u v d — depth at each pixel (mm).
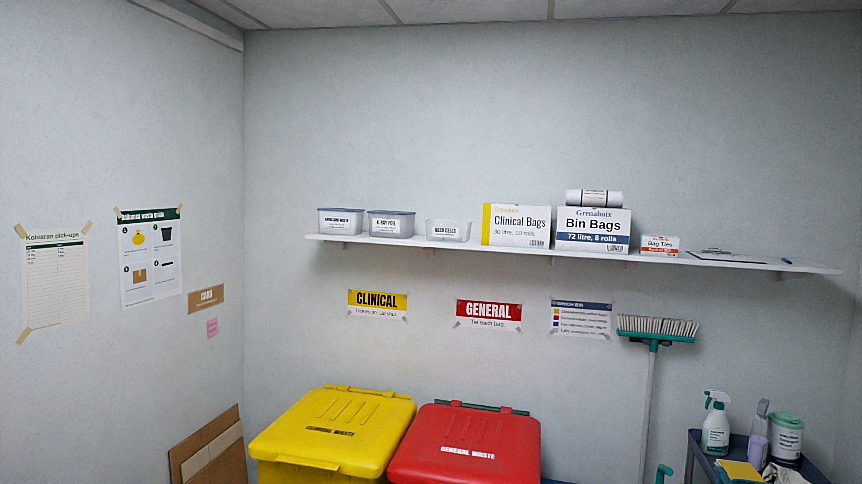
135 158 1721
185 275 2003
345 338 2317
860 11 1747
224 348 2289
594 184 2003
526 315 2117
